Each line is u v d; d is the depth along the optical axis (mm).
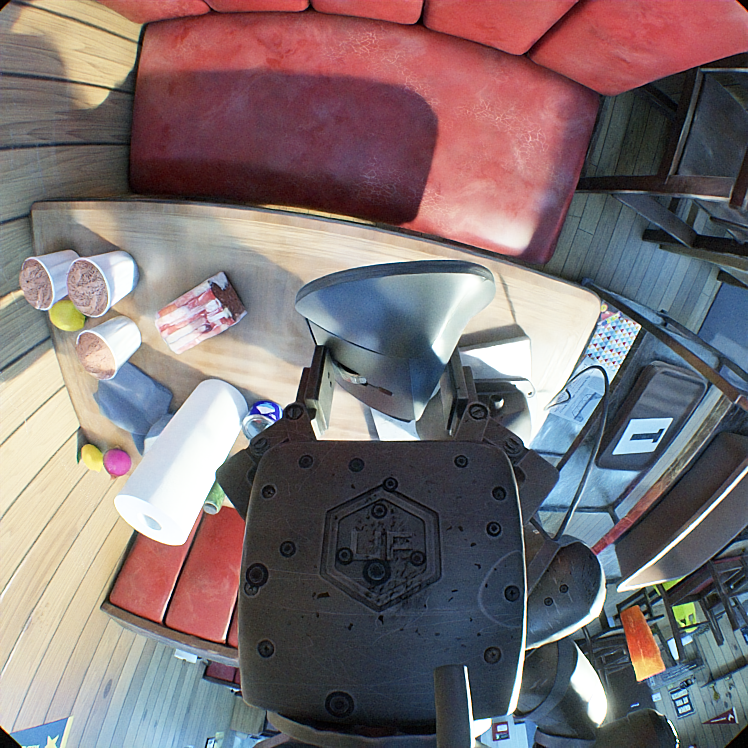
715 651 2004
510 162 613
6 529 421
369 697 65
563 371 540
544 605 231
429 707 63
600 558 772
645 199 724
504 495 108
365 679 69
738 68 266
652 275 1122
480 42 459
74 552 652
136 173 639
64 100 375
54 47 280
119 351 475
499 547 94
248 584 90
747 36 126
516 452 138
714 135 435
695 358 552
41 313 515
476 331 511
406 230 1128
